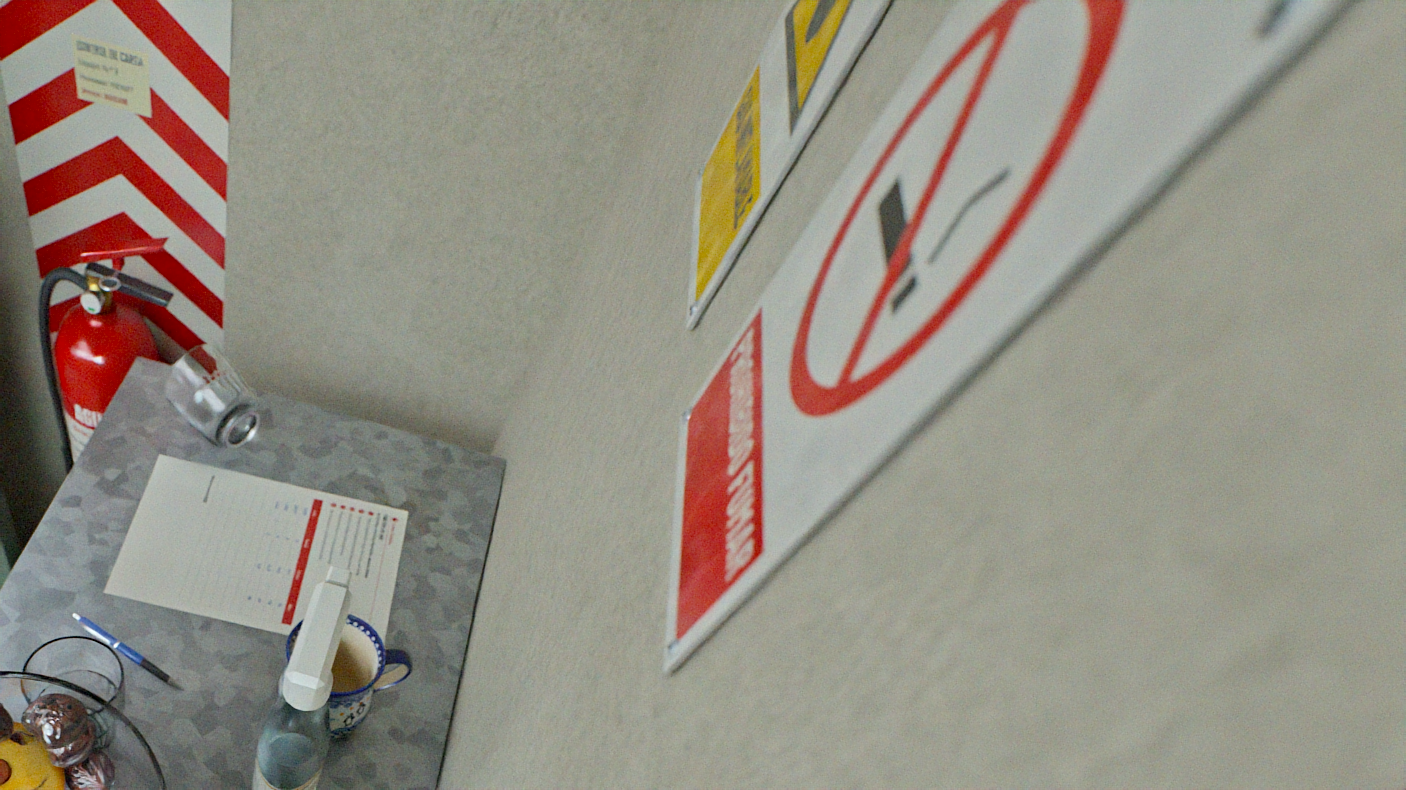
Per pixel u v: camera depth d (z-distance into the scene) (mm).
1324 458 108
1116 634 130
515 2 746
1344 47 122
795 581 233
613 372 548
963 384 186
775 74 376
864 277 236
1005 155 188
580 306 773
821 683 205
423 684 799
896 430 198
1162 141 144
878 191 243
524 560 666
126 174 978
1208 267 133
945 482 182
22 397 1346
